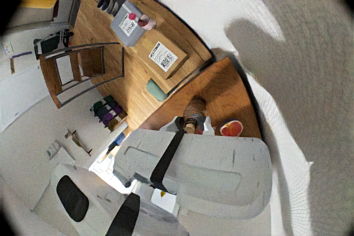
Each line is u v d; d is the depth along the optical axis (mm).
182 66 468
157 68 425
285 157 85
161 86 581
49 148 389
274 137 126
